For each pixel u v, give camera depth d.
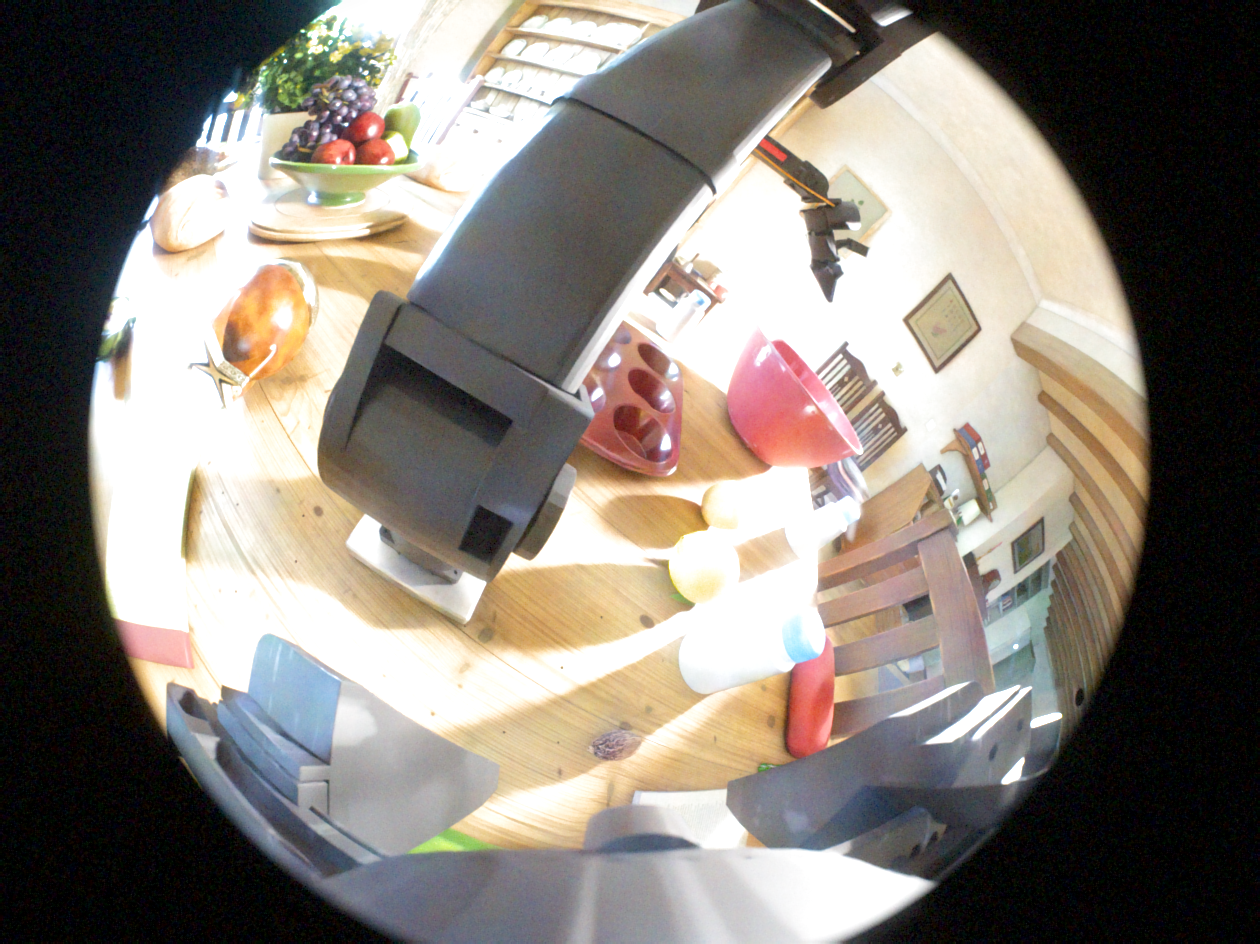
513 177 0.055
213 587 0.072
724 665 0.202
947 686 0.177
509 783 0.119
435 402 0.073
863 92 0.735
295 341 0.146
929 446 1.916
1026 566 1.383
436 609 0.161
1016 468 1.477
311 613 0.114
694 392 0.533
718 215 1.769
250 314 0.099
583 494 0.283
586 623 0.215
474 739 0.128
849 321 1.797
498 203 0.057
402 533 0.078
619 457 0.285
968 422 1.637
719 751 0.195
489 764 0.067
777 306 1.969
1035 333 0.831
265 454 0.133
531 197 0.057
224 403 0.109
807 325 1.949
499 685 0.158
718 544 0.245
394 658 0.132
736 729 0.216
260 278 0.100
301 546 0.129
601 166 0.057
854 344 1.862
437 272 0.060
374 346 0.058
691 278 1.746
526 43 1.093
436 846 0.055
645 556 0.281
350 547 0.139
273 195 0.184
